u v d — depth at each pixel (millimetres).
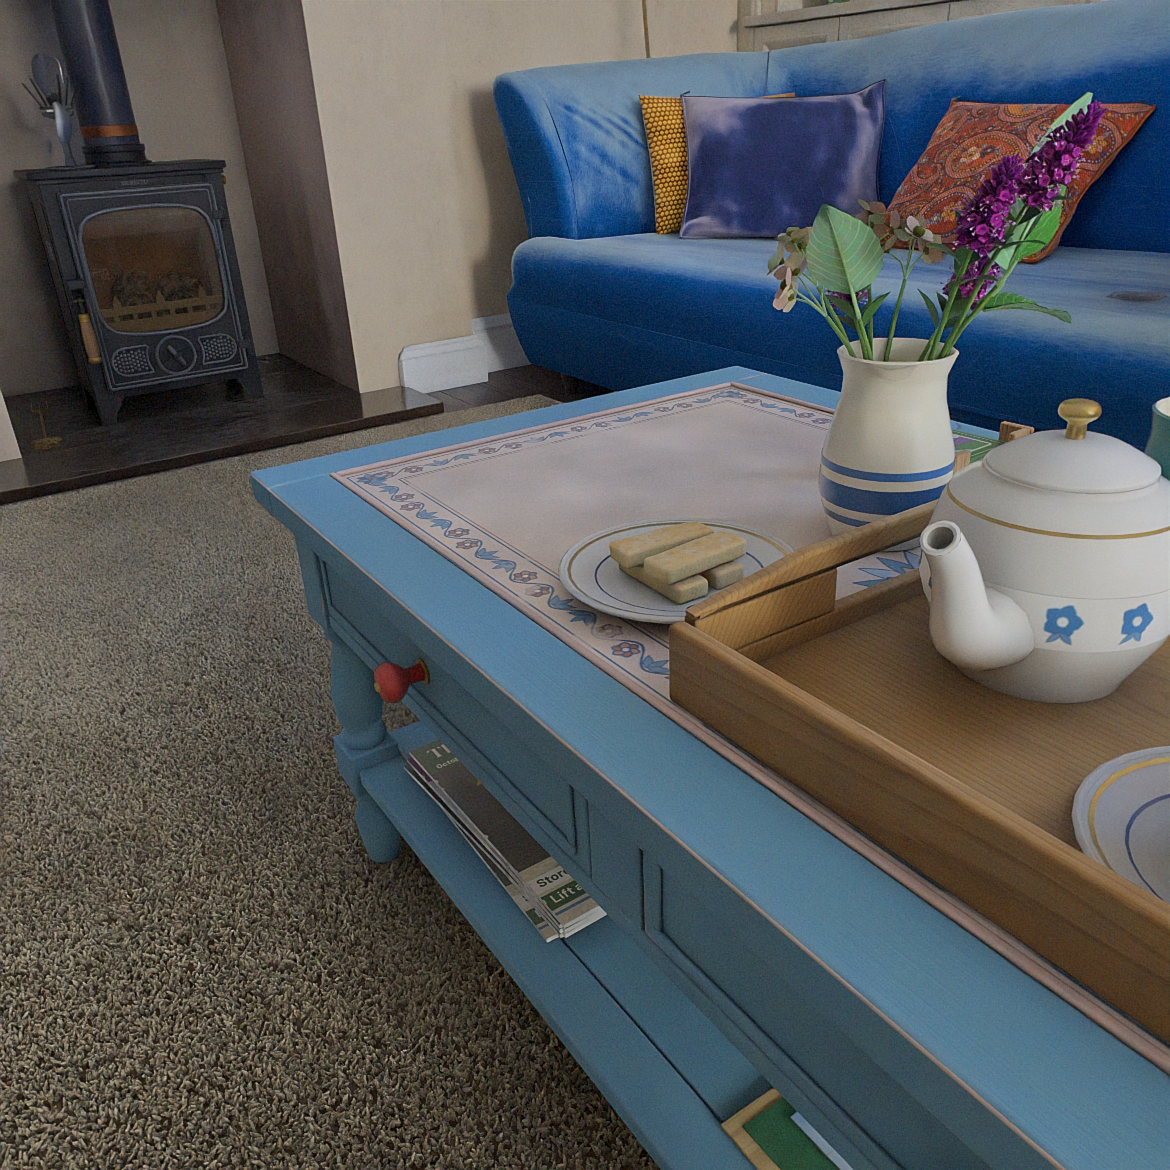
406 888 1042
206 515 2062
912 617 594
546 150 2587
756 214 2525
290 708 1367
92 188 2460
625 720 516
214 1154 784
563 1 2898
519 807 654
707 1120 640
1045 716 494
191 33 2958
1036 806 432
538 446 958
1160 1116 306
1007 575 470
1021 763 461
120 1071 851
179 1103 821
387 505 829
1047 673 487
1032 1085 317
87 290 2512
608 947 776
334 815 1161
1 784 1236
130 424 2669
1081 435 482
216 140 3094
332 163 2609
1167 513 460
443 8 2716
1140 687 514
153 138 2997
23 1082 848
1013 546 467
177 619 1630
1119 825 403
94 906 1034
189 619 1634
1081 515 456
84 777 1244
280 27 2599
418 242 2813
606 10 2981
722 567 646
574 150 2605
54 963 972
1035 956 369
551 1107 808
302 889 1046
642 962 761
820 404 1034
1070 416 476
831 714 435
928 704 508
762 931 395
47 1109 821
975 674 521
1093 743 472
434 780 927
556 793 594
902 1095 391
